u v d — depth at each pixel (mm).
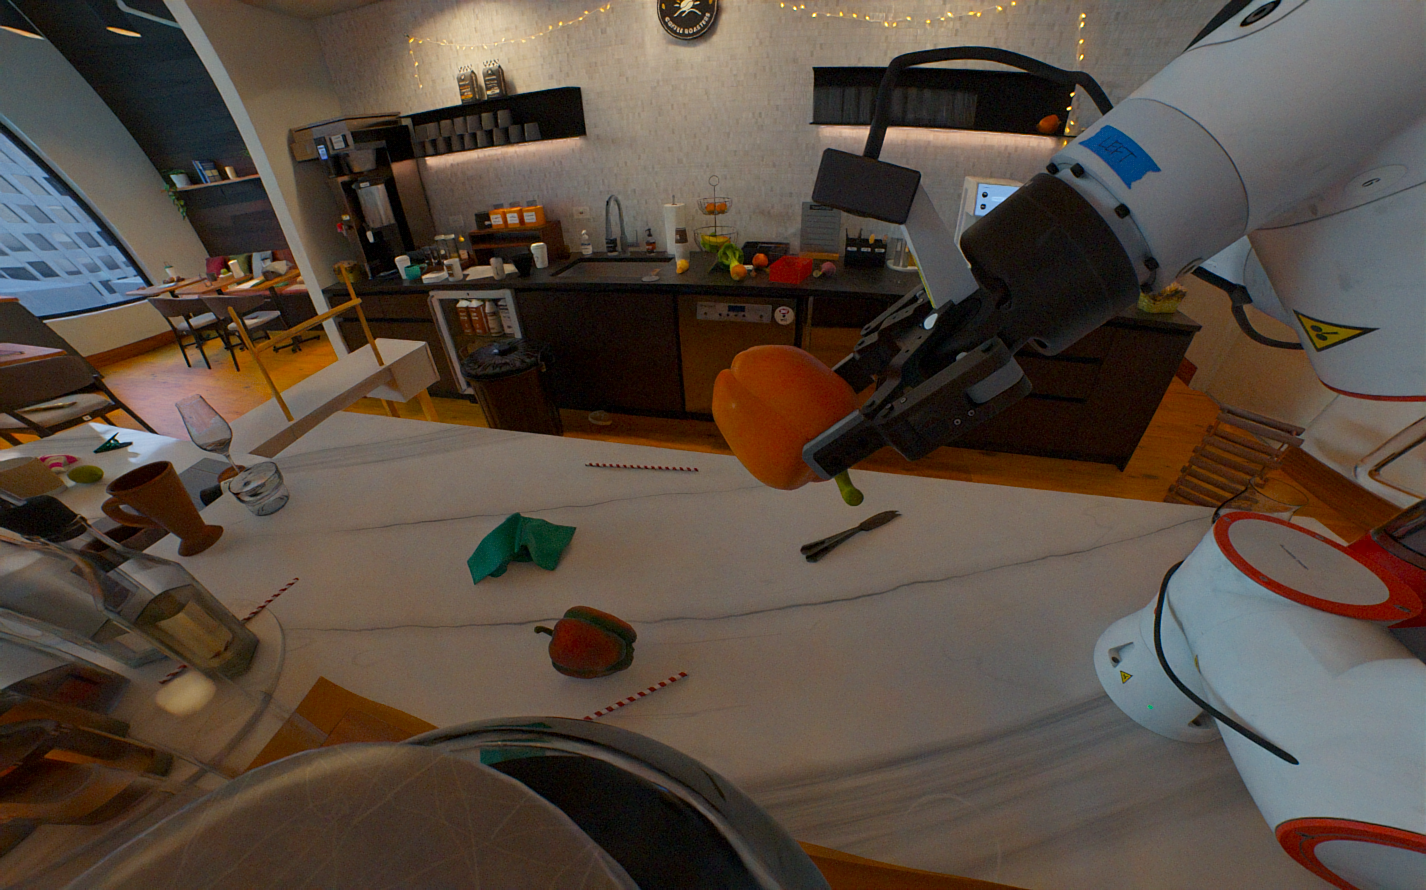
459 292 2664
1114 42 1777
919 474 2423
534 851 63
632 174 2684
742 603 590
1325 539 342
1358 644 272
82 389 4005
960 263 205
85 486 1197
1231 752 292
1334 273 160
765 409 254
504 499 767
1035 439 2371
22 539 1016
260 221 4857
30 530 339
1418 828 217
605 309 2539
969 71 1903
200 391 3779
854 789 407
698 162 2566
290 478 835
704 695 494
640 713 480
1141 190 154
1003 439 2420
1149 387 2047
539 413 2555
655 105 2429
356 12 2390
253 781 68
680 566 643
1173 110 146
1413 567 384
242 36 2175
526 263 2579
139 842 62
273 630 541
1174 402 2890
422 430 953
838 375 283
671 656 534
